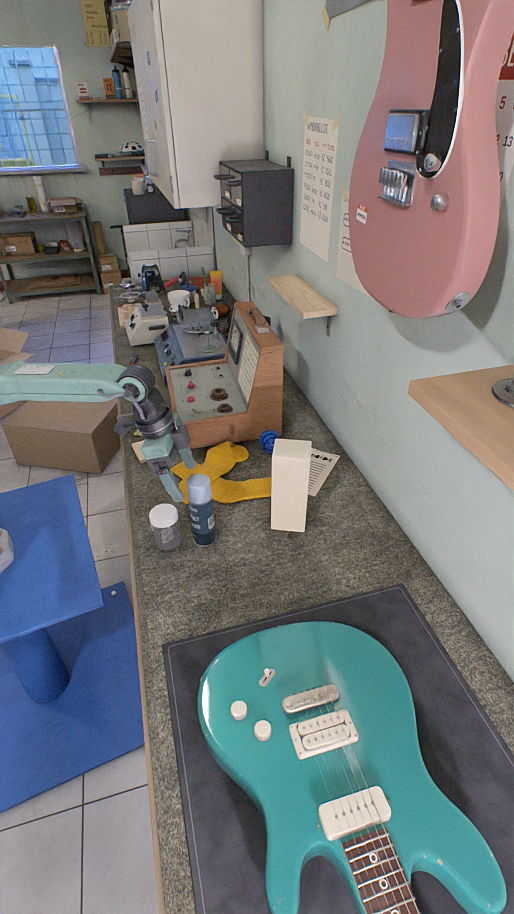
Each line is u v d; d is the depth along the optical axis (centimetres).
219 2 129.8
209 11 130.4
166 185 166.8
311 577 96.7
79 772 138.3
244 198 132.4
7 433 247.3
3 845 126.2
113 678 160.8
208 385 144.7
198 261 261.3
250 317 135.9
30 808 132.8
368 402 113.0
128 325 195.3
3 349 305.0
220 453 127.7
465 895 52.4
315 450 131.7
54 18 396.4
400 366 96.2
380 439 110.4
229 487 118.3
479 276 56.1
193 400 136.7
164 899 57.9
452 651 83.3
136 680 160.2
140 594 94.0
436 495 91.8
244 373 135.1
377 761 63.5
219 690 72.7
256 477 122.7
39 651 141.4
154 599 93.0
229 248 226.8
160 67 134.5
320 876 59.1
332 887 58.3
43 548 124.6
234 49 136.6
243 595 93.4
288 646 79.0
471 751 70.2
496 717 74.3
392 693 71.5
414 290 63.6
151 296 210.8
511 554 74.2
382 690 72.0
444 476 88.1
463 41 48.2
